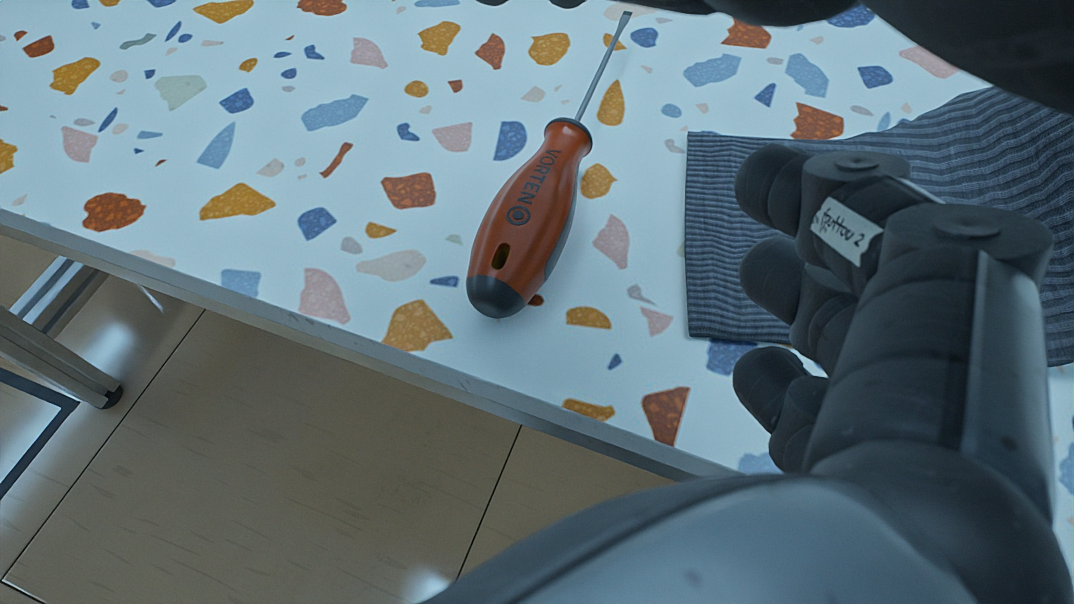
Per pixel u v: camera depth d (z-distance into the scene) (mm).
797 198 105
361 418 1003
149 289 1138
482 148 239
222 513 935
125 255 223
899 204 85
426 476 953
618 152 236
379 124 247
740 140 231
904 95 246
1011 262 69
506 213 191
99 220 227
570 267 211
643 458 229
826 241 94
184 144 245
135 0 291
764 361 133
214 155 241
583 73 258
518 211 191
